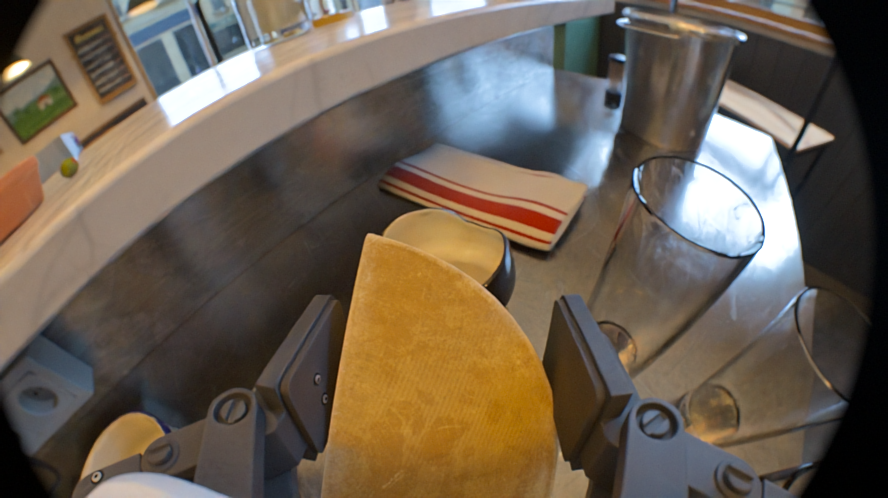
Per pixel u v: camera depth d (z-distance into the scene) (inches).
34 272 3.12
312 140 12.94
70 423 7.33
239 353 9.88
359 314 3.27
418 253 3.54
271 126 6.22
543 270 10.51
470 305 3.39
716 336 7.19
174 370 9.52
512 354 3.24
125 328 9.06
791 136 20.12
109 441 3.50
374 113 14.73
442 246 8.93
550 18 12.44
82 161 7.63
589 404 2.11
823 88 13.28
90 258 4.04
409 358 3.15
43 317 3.38
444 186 13.86
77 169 5.75
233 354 9.87
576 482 5.73
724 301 7.89
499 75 20.75
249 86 5.47
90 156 7.49
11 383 4.49
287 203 13.37
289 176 12.87
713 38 8.94
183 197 5.33
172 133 4.66
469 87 19.00
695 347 7.21
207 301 12.18
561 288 9.86
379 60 7.44
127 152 4.65
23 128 48.55
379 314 3.29
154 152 4.49
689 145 13.79
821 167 28.74
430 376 3.10
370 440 2.82
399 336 3.23
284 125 6.45
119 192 4.19
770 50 27.18
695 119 12.51
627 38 13.38
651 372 7.17
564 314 2.98
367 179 16.67
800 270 7.48
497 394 3.07
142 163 4.38
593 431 2.09
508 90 22.43
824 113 24.59
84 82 60.25
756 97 28.02
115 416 7.98
